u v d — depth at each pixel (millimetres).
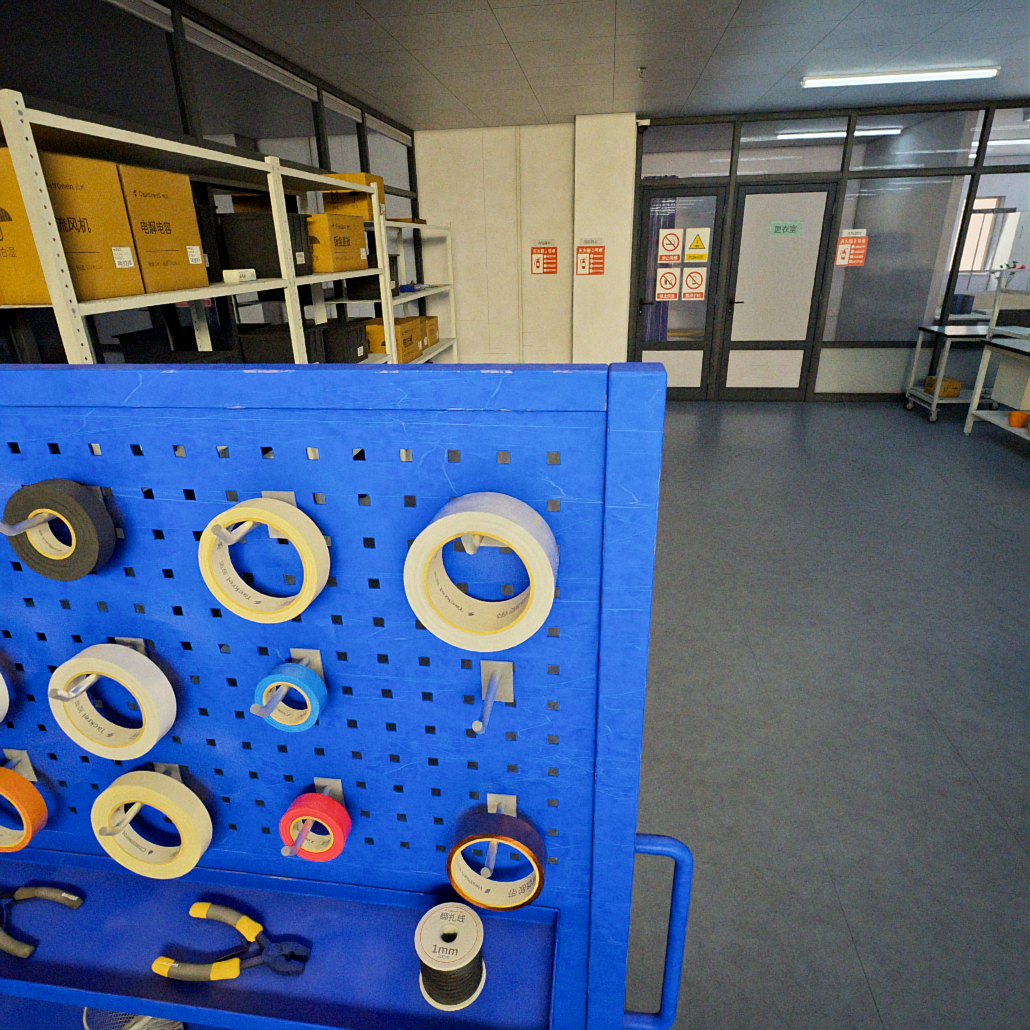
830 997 1504
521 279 6850
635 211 6458
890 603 3101
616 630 527
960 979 1533
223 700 627
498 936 666
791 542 3746
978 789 2054
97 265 1925
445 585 509
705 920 1681
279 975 635
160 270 2203
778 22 3483
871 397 6819
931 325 6551
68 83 4337
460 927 613
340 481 519
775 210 6302
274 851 701
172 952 659
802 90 5123
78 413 529
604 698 554
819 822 1953
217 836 704
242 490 535
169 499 548
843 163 6079
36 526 530
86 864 750
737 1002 1499
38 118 1634
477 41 3672
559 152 6350
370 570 547
